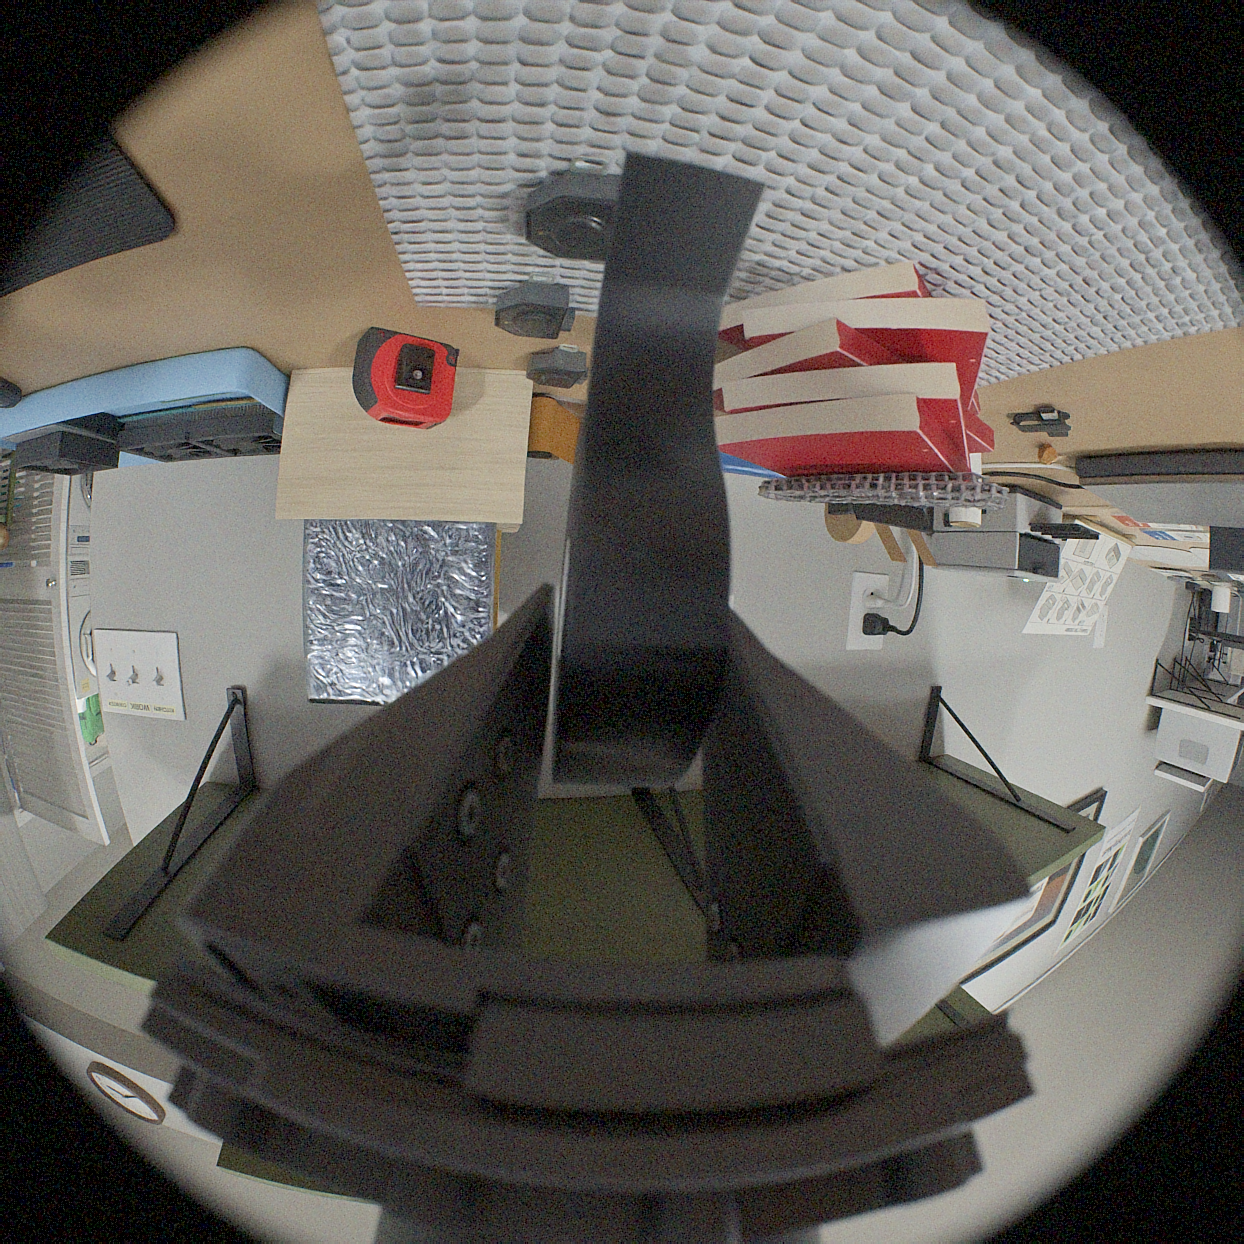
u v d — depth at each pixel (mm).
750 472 481
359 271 188
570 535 101
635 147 118
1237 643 1009
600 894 409
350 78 69
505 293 214
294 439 312
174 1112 487
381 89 77
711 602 77
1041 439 323
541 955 324
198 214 108
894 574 684
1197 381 133
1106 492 322
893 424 175
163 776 471
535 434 400
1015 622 781
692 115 98
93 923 200
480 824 60
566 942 341
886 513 477
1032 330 174
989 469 459
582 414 452
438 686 65
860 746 55
